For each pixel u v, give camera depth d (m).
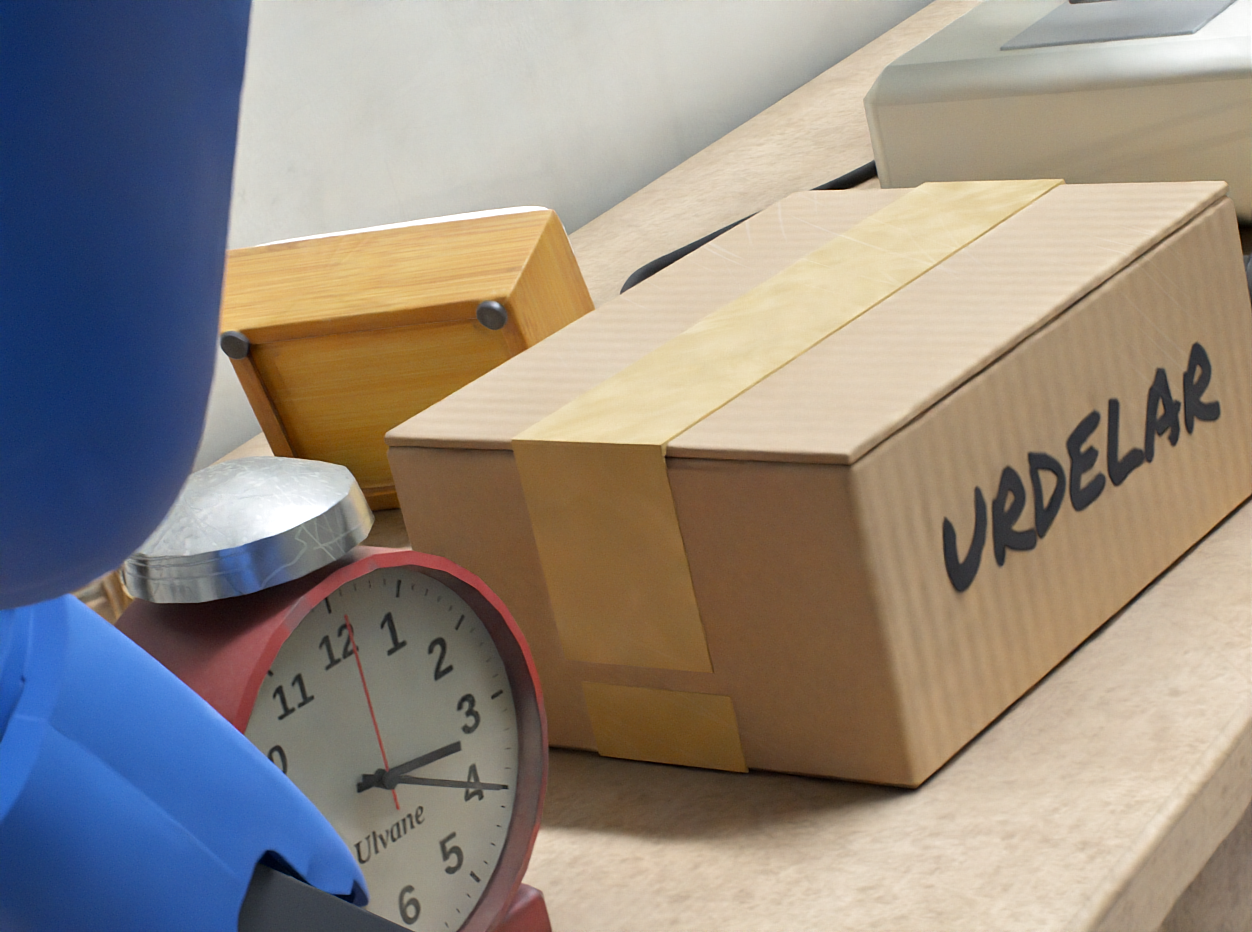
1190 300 0.865
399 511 1.051
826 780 0.787
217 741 0.455
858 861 0.743
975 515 0.783
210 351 0.313
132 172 0.300
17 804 0.417
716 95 1.465
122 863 0.434
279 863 0.509
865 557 0.750
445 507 0.827
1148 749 0.764
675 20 1.436
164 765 0.443
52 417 0.290
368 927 0.473
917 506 0.763
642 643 0.803
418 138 1.274
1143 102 1.109
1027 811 0.748
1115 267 0.834
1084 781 0.756
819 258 0.894
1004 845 0.734
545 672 0.829
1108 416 0.832
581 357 0.858
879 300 0.845
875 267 0.874
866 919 0.715
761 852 0.758
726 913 0.733
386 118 1.256
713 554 0.777
